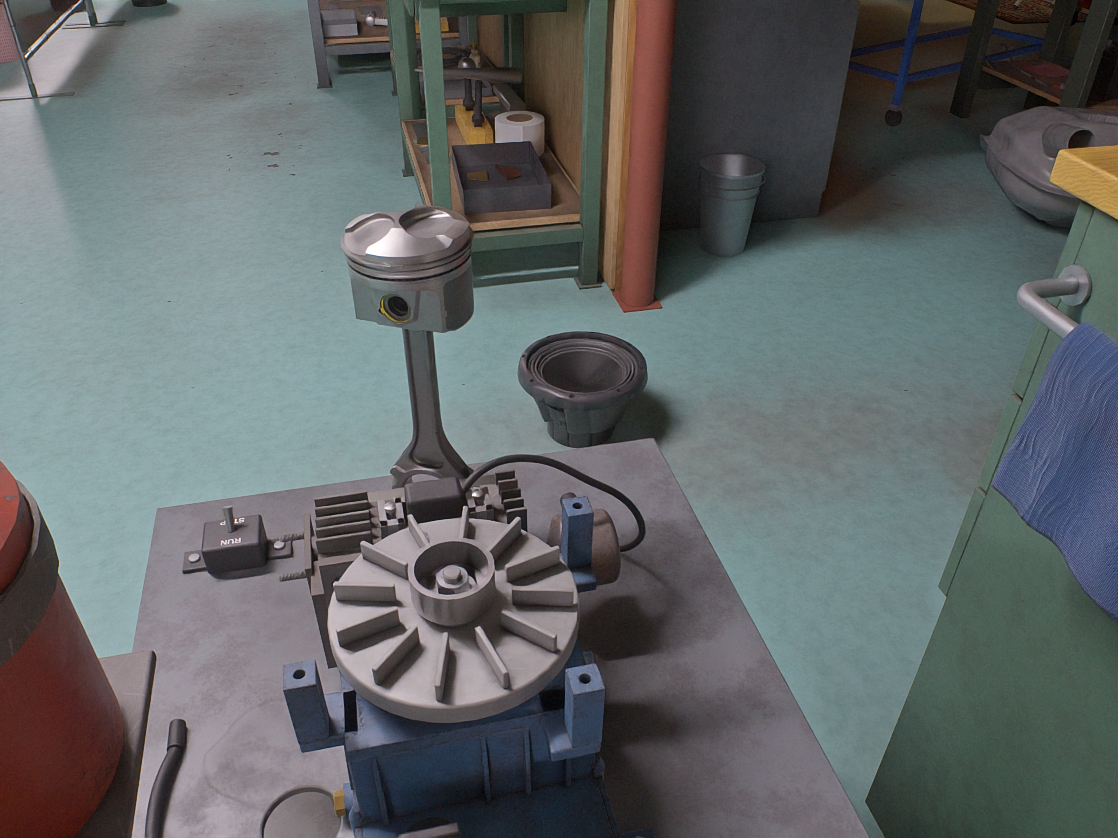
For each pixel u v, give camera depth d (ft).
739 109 8.614
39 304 7.868
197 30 16.471
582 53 7.894
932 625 4.940
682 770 2.043
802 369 7.073
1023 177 8.662
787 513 5.690
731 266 8.549
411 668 1.670
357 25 13.928
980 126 12.148
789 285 8.240
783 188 9.238
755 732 2.125
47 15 14.045
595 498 2.813
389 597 1.795
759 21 8.153
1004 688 2.997
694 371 7.037
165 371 6.989
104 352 7.215
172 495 5.788
